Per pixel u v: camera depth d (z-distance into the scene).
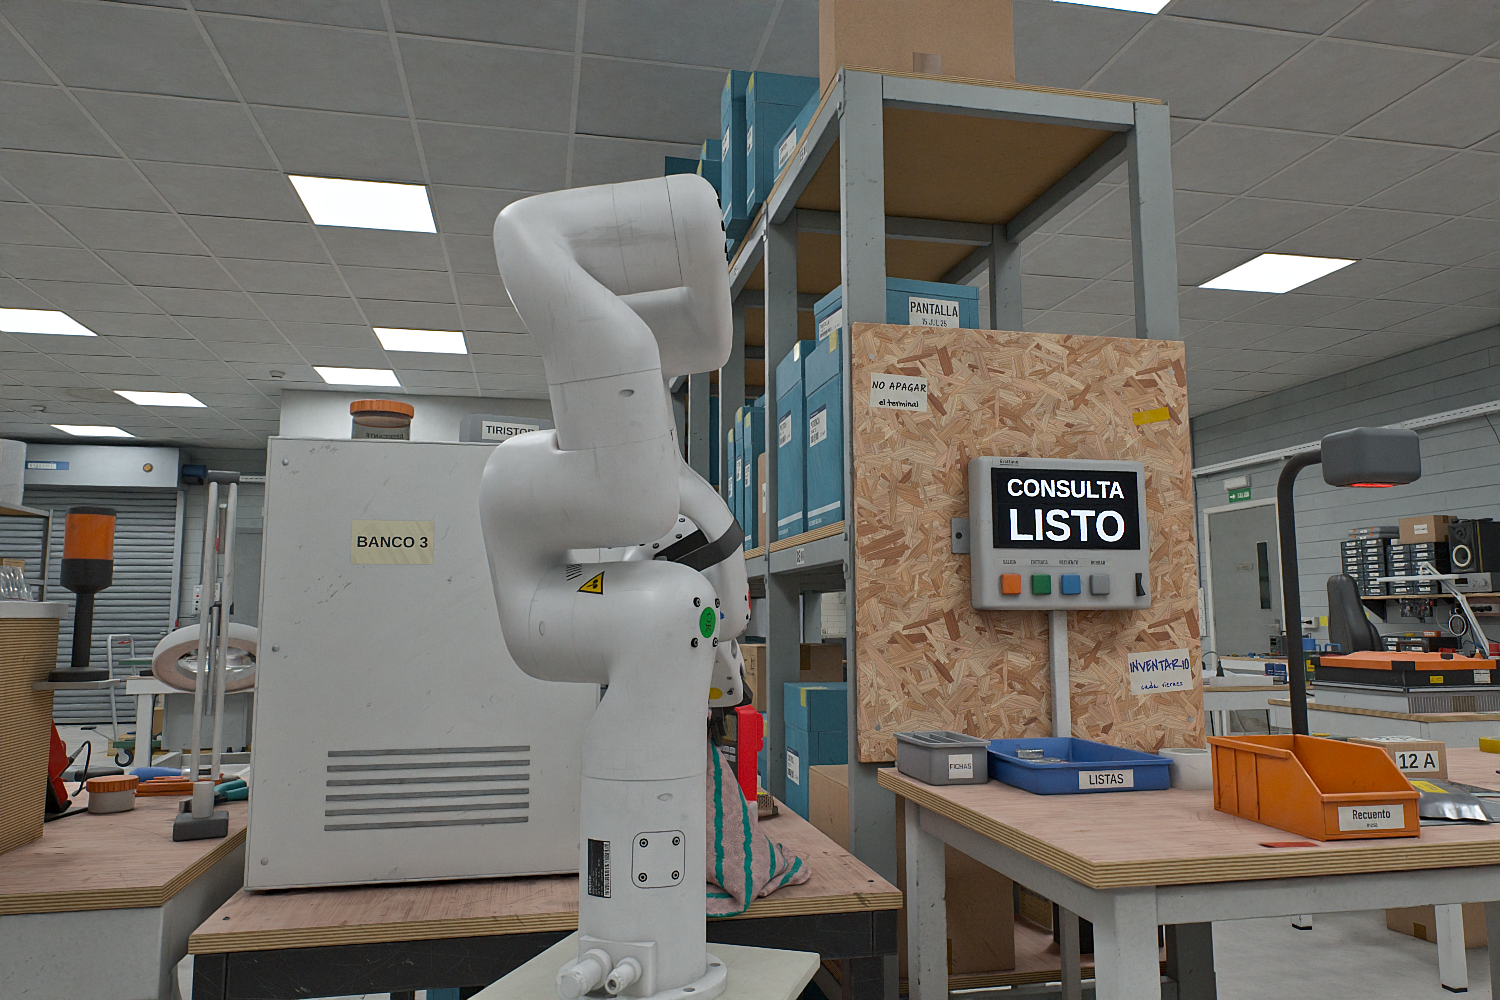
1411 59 3.560
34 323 6.643
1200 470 9.618
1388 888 0.929
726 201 2.218
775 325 2.017
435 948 1.034
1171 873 0.860
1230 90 3.765
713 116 3.946
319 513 1.178
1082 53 3.513
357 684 1.165
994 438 1.500
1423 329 6.909
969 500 1.472
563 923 1.058
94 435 10.686
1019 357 1.524
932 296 1.640
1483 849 0.926
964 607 1.460
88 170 4.404
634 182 0.787
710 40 3.425
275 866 1.126
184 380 8.273
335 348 7.315
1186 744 1.507
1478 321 6.723
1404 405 7.505
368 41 3.426
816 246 2.274
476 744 1.184
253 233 5.127
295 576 1.165
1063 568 1.450
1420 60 3.567
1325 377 8.272
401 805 1.160
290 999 1.002
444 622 1.193
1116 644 1.502
